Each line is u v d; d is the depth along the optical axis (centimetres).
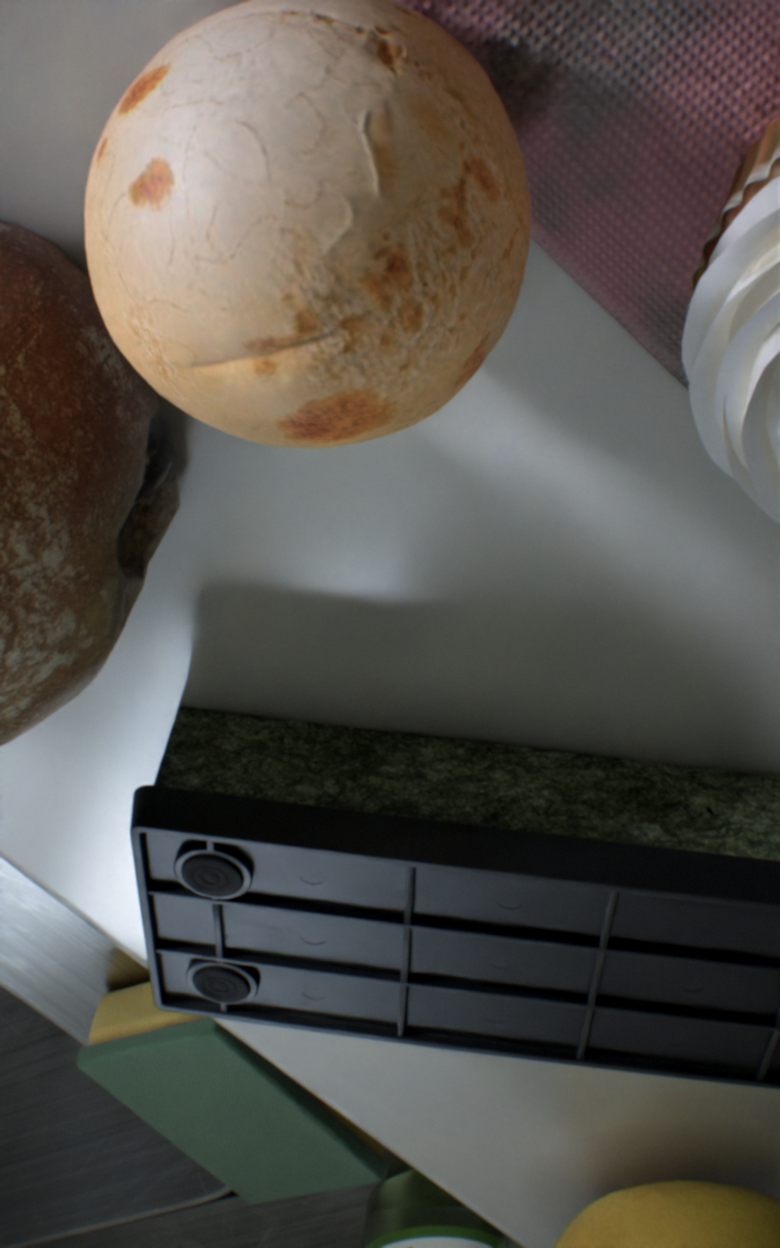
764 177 21.1
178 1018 54.6
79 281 25.8
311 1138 56.9
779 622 30.1
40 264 25.2
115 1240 72.3
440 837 30.9
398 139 19.6
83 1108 77.5
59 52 24.3
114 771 35.5
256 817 31.1
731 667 31.0
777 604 29.8
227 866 31.4
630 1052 34.3
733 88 23.0
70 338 24.9
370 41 20.2
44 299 24.9
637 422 27.5
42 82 24.7
